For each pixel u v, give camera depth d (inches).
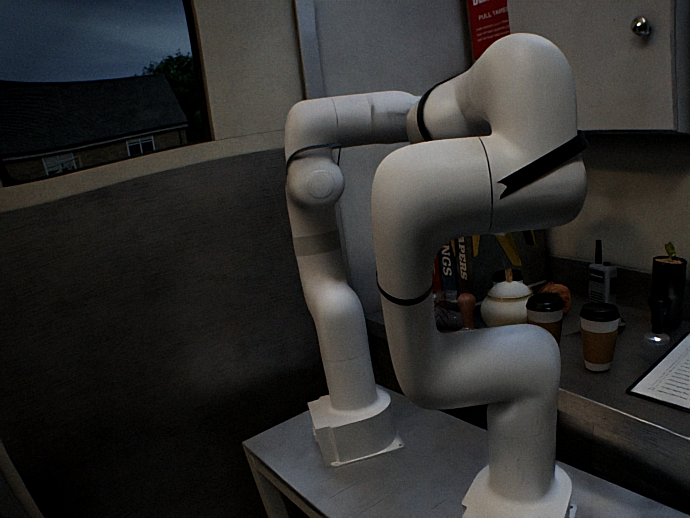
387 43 37.65
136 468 36.16
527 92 12.20
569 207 13.87
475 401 19.45
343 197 40.78
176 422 37.50
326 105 23.28
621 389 28.34
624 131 30.51
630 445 27.30
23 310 27.06
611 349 29.75
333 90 36.49
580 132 13.57
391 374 47.13
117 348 32.60
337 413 31.56
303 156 24.02
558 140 12.78
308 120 23.09
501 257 42.28
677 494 25.61
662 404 26.22
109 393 33.10
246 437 42.18
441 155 12.98
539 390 19.27
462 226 14.02
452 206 13.36
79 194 27.21
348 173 40.27
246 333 39.28
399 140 26.32
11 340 27.04
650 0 23.79
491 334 19.19
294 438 35.23
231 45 29.98
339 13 33.87
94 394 32.31
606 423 27.22
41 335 28.40
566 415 30.68
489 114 13.59
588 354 30.30
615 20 26.09
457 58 42.65
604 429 28.52
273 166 35.92
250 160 34.55
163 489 38.26
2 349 26.78
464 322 37.60
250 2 29.42
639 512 24.59
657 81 26.12
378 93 24.36
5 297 26.02
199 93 31.12
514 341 18.91
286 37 32.28
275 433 36.15
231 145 33.23
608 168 37.94
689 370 29.24
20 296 26.66
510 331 19.26
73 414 31.54
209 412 39.20
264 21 30.68
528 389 19.19
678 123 27.07
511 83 12.24
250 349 39.96
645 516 24.25
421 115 17.02
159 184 30.75
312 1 31.70
